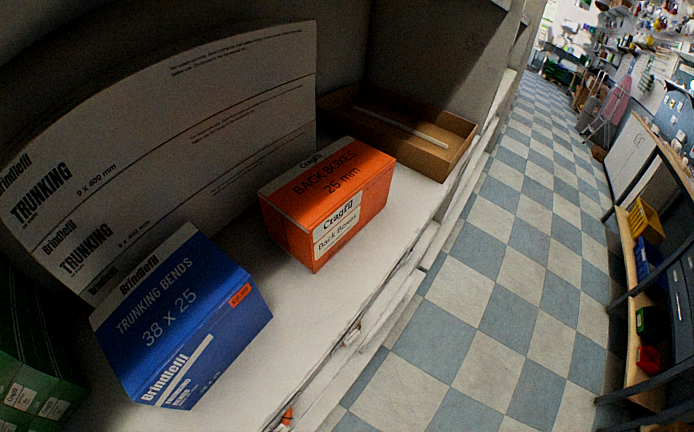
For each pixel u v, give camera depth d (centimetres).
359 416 81.1
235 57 23.0
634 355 70.0
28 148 8.7
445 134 56.7
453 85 55.4
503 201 165.2
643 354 68.7
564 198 177.1
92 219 17.1
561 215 162.7
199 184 28.1
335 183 29.6
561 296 118.1
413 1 46.3
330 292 30.5
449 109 60.1
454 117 54.7
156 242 25.7
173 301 17.7
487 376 91.8
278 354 25.1
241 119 28.7
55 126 10.5
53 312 18.9
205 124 24.7
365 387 88.8
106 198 17.9
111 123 15.4
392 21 52.6
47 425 8.5
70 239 15.2
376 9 52.3
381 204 38.5
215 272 20.0
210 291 18.9
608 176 212.4
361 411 82.4
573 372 88.7
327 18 44.9
